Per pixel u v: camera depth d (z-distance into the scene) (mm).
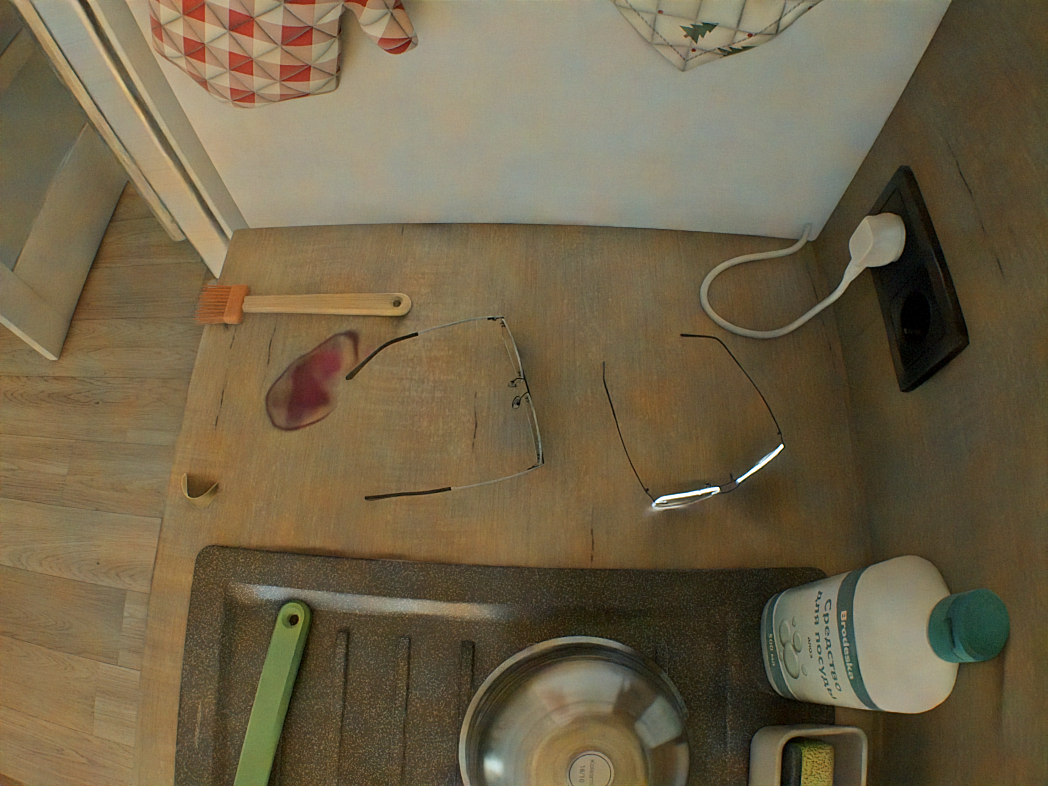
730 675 408
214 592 441
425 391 511
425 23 372
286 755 403
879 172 429
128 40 387
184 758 390
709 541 456
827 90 393
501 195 540
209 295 550
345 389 514
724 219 549
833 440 484
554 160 495
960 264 333
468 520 469
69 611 1294
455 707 417
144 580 1327
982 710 277
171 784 389
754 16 311
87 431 1483
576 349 522
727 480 474
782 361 513
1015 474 280
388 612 444
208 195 585
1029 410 270
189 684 413
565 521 466
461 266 558
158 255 1701
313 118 454
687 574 439
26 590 1311
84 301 1651
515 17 366
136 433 1476
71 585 1320
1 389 1545
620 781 318
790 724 391
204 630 429
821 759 320
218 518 473
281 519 472
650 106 432
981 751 269
